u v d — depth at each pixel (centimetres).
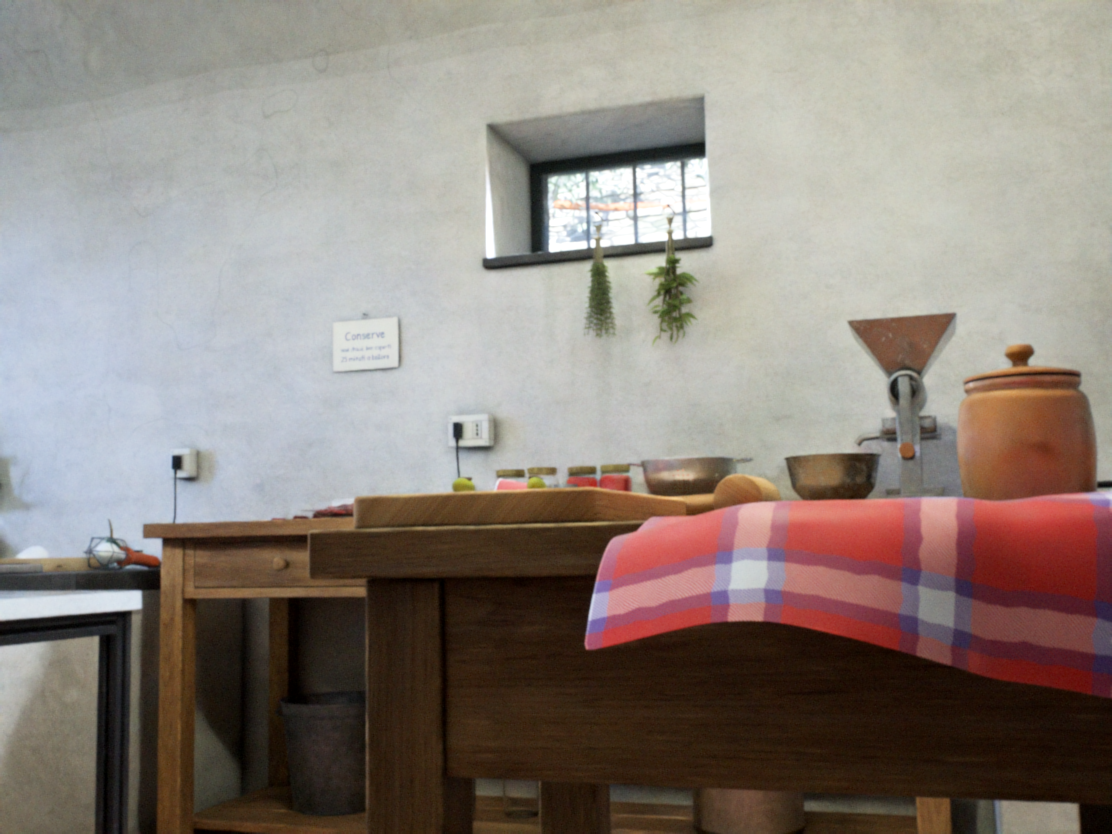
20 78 368.7
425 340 326.5
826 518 62.0
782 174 300.0
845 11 298.6
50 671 260.7
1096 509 60.4
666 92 312.0
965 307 283.0
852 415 288.6
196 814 281.8
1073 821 221.3
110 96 364.0
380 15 330.7
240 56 348.5
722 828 247.5
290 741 282.0
